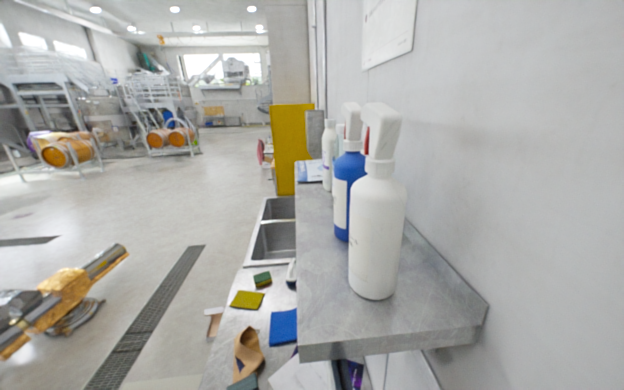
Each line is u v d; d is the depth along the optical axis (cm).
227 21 1758.9
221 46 2282.0
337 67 104.7
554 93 18.4
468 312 28.7
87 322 203.2
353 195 27.9
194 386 154.2
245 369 82.6
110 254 234.9
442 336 27.3
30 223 385.2
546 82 18.9
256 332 98.5
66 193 517.2
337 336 26.4
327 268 37.1
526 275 21.6
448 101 31.0
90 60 1689.6
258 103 1637.3
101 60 1750.6
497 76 23.4
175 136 808.2
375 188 26.2
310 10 214.9
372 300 30.9
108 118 929.4
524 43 20.5
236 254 287.6
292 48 256.1
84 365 169.2
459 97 28.9
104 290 238.2
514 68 21.5
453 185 31.0
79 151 616.2
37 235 347.5
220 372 84.3
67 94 995.9
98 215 405.5
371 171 26.7
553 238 19.1
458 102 29.1
